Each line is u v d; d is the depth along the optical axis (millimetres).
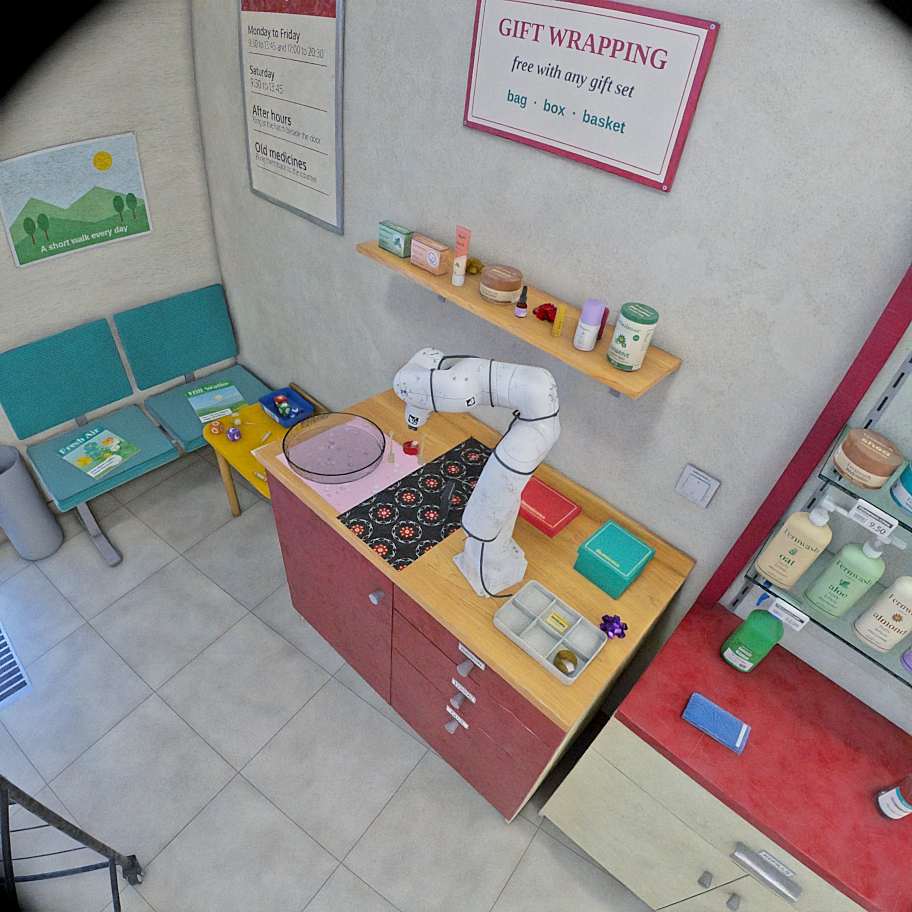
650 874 1398
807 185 832
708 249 992
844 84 722
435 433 1668
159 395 2322
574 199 1120
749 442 1121
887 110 702
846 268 853
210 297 2305
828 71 726
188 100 1822
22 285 1737
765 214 897
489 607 1241
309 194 1661
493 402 973
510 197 1218
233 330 2506
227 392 2392
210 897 1429
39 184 1594
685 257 1028
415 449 1577
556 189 1135
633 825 1326
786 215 876
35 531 2045
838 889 909
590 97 976
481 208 1284
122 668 1877
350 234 1640
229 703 1859
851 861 923
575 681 1138
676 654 1219
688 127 898
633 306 1016
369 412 1697
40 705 1719
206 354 2404
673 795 1145
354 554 1422
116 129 1694
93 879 1386
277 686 1933
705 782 1025
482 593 1259
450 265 1314
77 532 2264
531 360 1407
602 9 877
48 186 1622
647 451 1302
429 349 1028
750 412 1089
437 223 1396
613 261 1131
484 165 1220
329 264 1781
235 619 2098
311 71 1402
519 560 1255
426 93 1220
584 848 1594
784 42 743
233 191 1961
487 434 1632
